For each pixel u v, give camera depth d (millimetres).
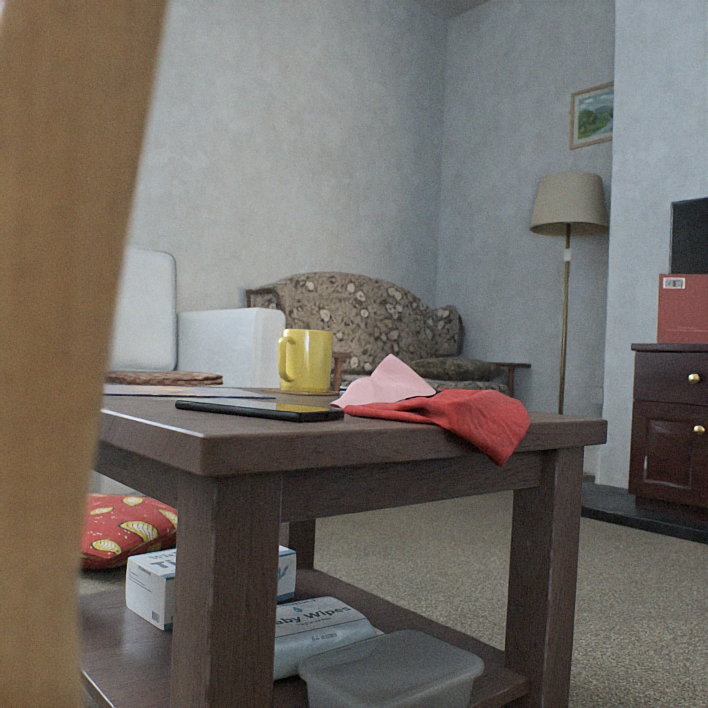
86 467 143
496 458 612
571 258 3263
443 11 4152
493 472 712
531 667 768
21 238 133
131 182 148
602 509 2253
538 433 696
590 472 3345
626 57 2770
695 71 2544
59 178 137
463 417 600
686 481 2133
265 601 503
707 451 2080
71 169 139
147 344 2598
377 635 803
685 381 2144
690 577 1641
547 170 3636
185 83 3087
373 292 3666
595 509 2268
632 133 2740
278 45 3417
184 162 3097
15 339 133
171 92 3044
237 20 3256
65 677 140
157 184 3014
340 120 3697
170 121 3045
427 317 3932
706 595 1505
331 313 3428
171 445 485
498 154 3900
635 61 2738
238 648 488
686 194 2559
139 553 1512
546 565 760
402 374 851
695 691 1031
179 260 3095
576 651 1177
